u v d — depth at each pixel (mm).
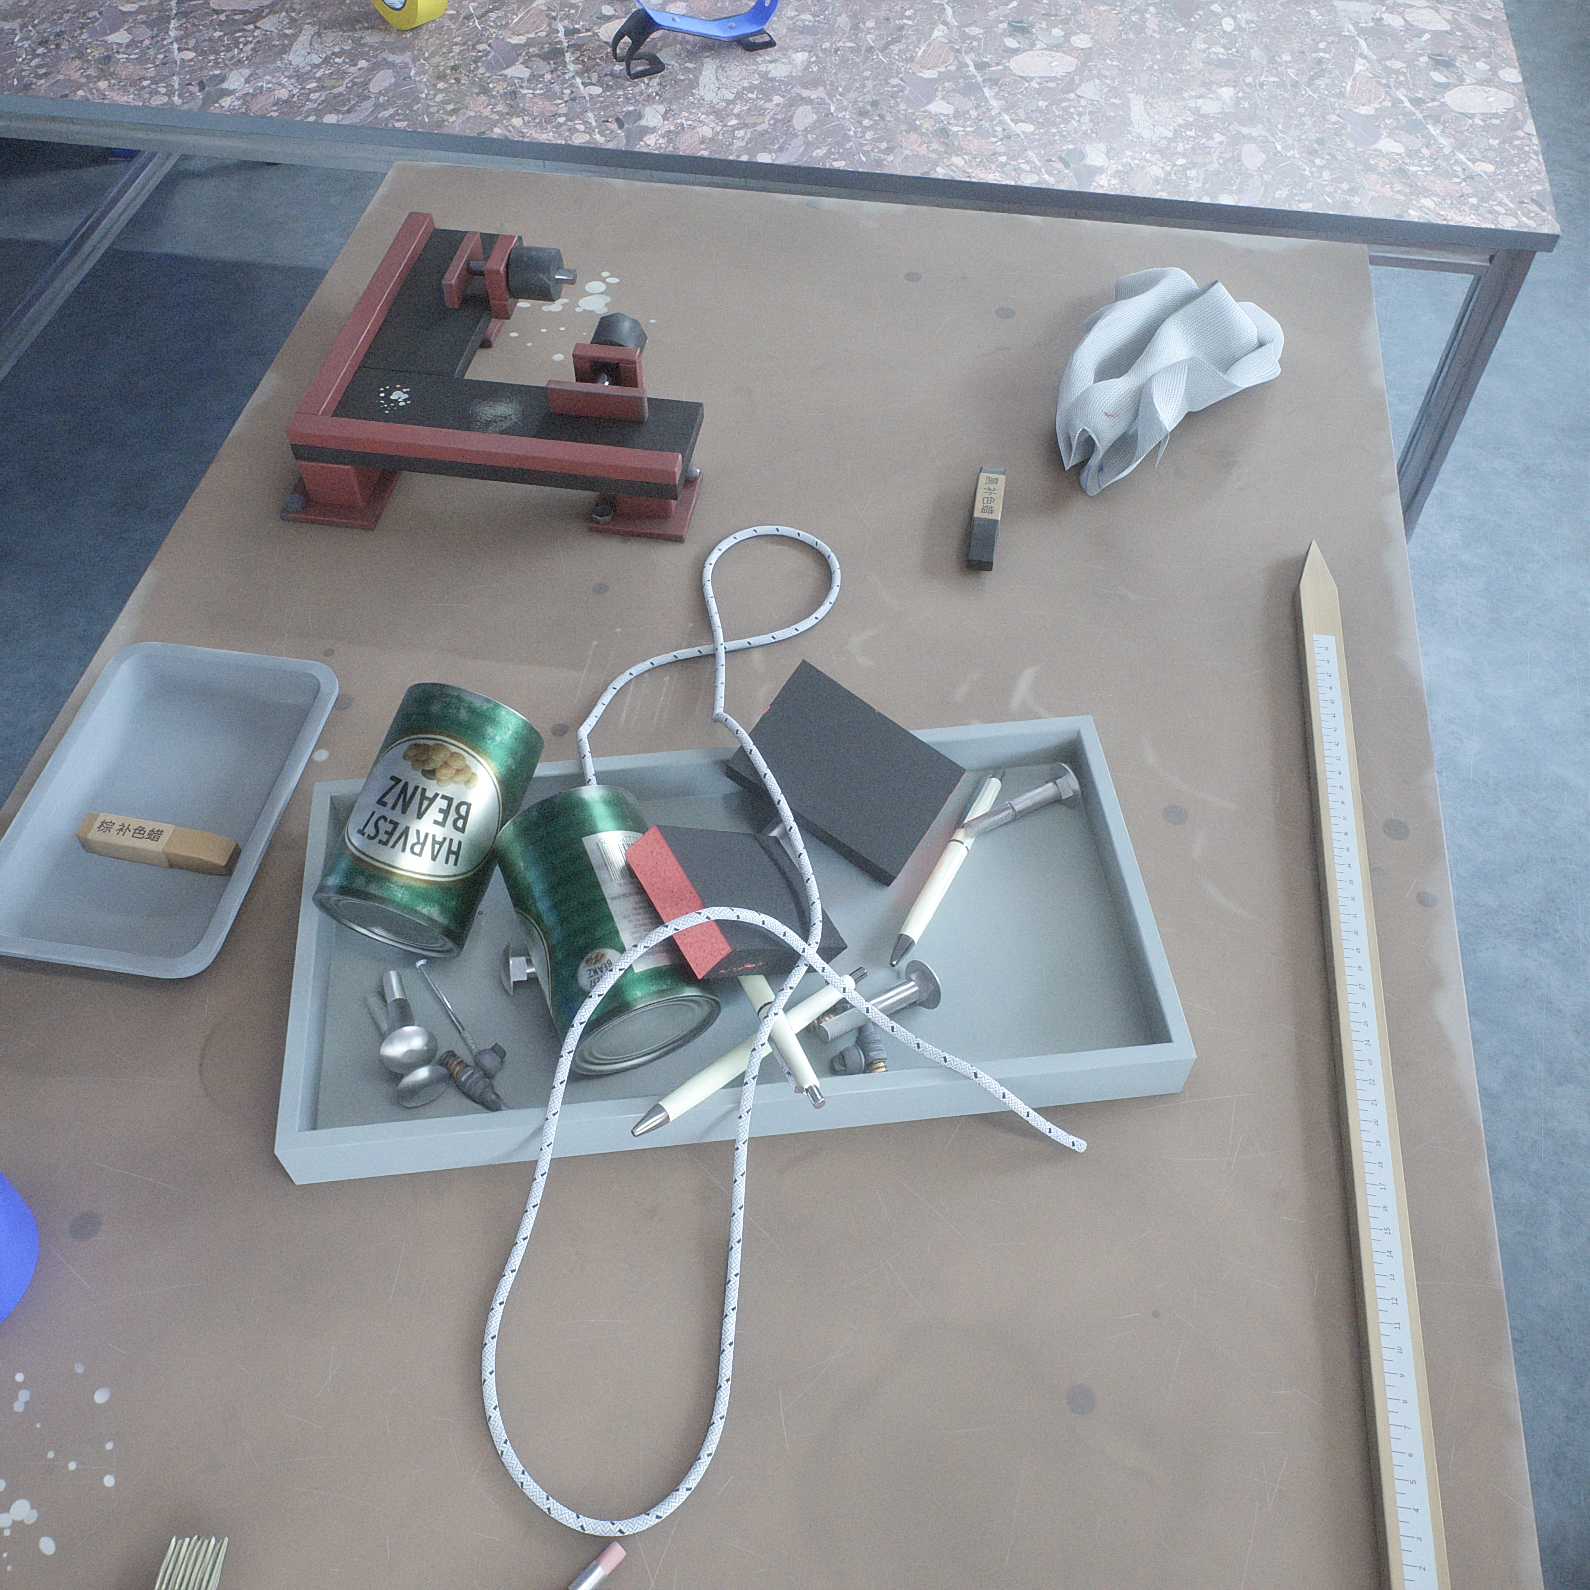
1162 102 1467
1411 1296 611
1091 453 950
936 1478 580
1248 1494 576
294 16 1578
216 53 1529
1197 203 1360
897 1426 592
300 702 817
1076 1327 615
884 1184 653
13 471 2232
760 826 764
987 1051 686
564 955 637
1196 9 1586
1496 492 2200
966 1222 643
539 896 652
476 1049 683
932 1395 599
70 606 2059
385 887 650
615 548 900
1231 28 1560
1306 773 794
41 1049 694
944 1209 646
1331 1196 650
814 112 1456
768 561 893
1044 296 1058
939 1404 597
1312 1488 578
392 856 655
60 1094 680
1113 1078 660
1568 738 1911
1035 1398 598
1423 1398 586
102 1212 646
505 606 870
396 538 906
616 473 860
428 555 896
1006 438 963
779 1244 637
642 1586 557
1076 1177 655
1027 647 850
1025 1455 585
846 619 863
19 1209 621
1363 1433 590
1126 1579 558
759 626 860
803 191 1429
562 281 965
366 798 675
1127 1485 578
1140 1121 671
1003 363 1011
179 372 2378
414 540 905
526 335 1030
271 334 2439
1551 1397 1415
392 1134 630
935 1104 660
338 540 905
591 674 837
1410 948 727
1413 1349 598
